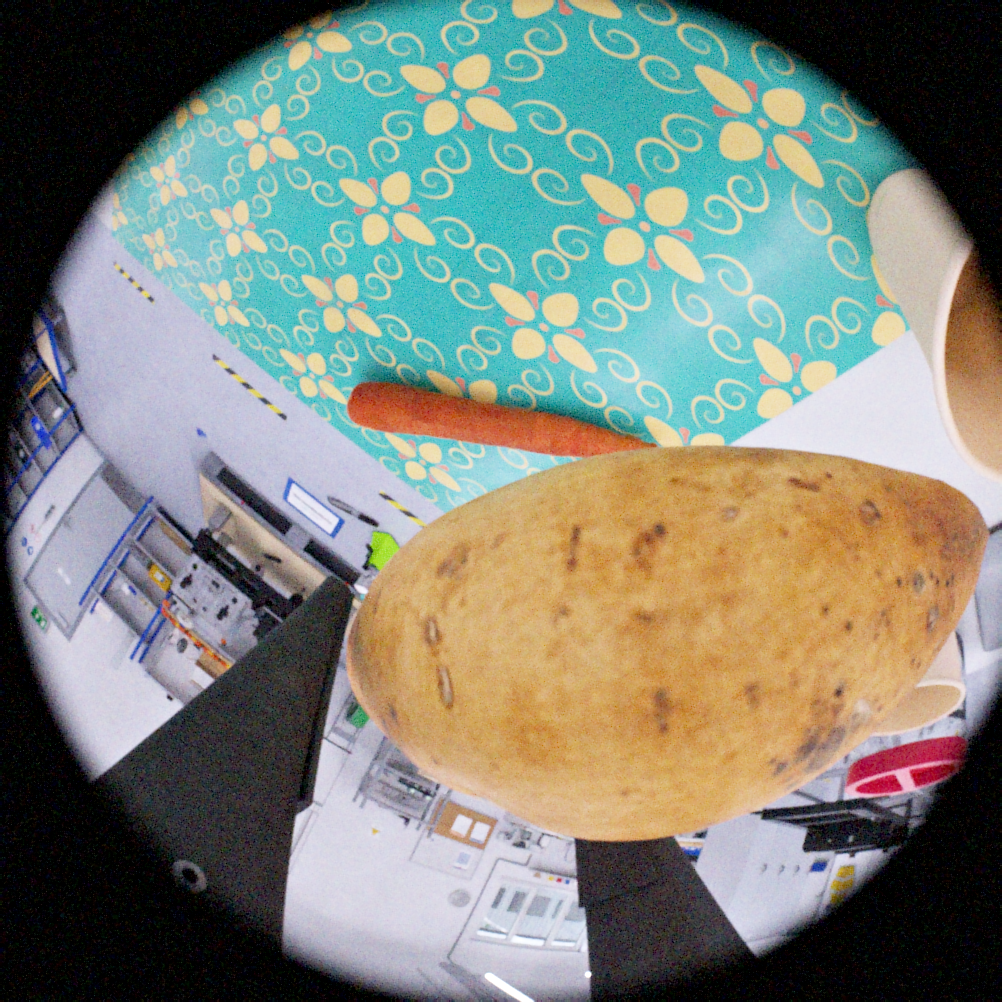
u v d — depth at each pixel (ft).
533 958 13.868
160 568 12.689
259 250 0.717
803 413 0.602
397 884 13.483
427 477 1.033
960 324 0.336
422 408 0.785
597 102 0.400
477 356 0.753
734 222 0.455
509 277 0.629
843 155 0.320
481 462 0.935
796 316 0.506
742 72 0.300
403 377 0.843
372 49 0.386
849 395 0.546
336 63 0.407
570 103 0.411
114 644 11.565
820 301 0.475
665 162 0.433
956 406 0.271
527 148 0.475
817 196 0.379
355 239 0.652
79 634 10.635
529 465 0.893
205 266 0.785
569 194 0.508
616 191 0.485
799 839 9.491
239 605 7.984
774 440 0.656
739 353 0.582
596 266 0.573
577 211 0.523
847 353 0.504
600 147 0.446
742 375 0.603
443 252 0.630
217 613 7.625
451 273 0.653
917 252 0.225
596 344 0.661
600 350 0.666
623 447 0.716
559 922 15.891
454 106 0.449
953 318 0.348
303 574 9.370
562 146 0.460
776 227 0.435
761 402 0.619
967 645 0.746
